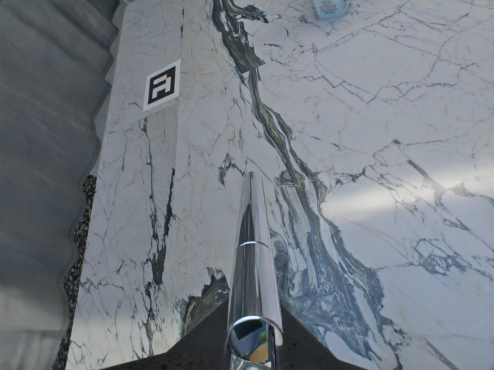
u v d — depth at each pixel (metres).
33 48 0.543
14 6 0.542
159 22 0.656
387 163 0.331
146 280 0.435
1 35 0.507
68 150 0.551
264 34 0.489
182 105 0.527
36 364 0.446
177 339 0.380
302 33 0.451
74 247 0.530
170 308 0.400
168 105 0.545
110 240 0.499
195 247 0.414
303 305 0.322
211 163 0.451
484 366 0.242
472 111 0.308
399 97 0.349
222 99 0.485
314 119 0.392
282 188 0.381
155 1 0.695
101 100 0.650
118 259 0.475
